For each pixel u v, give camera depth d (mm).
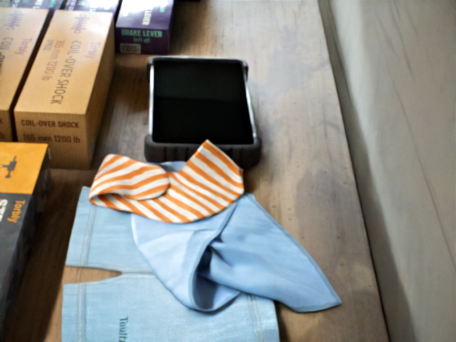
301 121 1038
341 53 1294
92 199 872
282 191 915
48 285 777
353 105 1167
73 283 777
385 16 977
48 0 1199
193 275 754
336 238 853
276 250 830
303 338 736
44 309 751
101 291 769
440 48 737
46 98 904
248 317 736
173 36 1217
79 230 840
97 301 758
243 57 1173
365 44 1096
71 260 803
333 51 1379
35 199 824
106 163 903
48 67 961
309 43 1219
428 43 779
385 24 975
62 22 1060
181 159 924
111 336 723
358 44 1148
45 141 905
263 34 1237
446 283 689
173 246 800
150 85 1095
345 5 1275
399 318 845
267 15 1293
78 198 888
